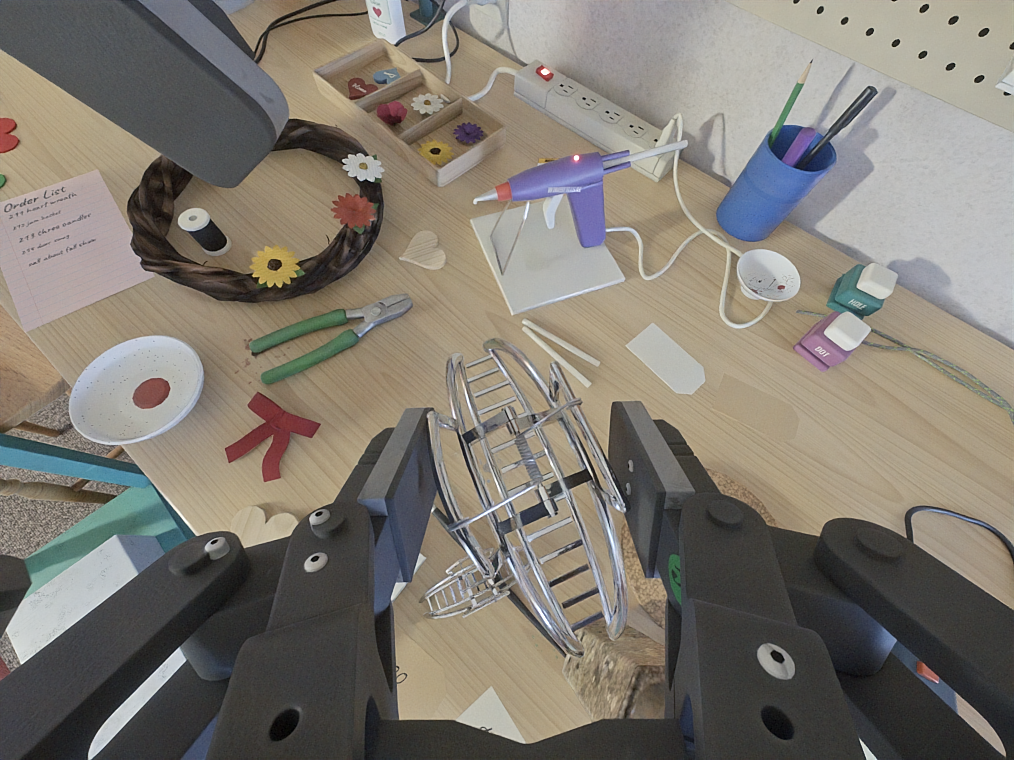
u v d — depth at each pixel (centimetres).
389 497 7.1
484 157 55.1
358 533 6.3
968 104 37.2
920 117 41.3
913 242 48.8
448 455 39.0
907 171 44.7
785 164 42.9
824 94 44.8
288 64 61.5
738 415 42.4
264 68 60.7
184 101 5.2
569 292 46.7
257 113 5.2
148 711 5.9
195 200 49.8
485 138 53.1
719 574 5.3
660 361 44.4
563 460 39.4
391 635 6.8
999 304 47.6
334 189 51.9
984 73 35.4
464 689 31.7
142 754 5.4
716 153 56.5
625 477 9.2
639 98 58.2
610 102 57.2
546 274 47.5
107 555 78.3
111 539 79.5
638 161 55.3
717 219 53.3
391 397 41.1
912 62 37.6
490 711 31.2
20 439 68.3
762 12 41.8
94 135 53.2
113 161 51.6
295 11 66.2
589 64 59.6
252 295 42.0
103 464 81.2
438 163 53.3
